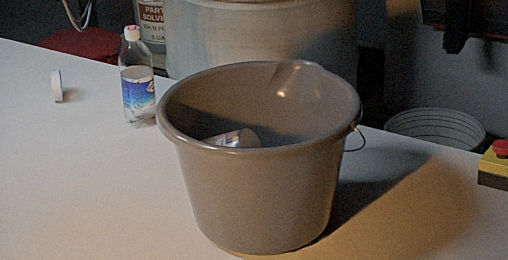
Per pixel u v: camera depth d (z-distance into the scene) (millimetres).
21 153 2063
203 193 1649
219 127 1838
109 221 1820
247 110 1849
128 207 1860
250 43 2677
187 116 1776
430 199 1841
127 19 4921
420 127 3154
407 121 3130
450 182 1891
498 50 3144
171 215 1829
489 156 1864
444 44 2992
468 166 1941
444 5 3093
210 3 2673
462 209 1807
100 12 5022
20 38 4759
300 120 1834
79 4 3952
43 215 1847
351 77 2907
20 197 1908
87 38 3685
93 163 2013
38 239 1777
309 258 1692
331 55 2776
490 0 3005
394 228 1762
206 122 1818
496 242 1711
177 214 1831
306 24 2681
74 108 2239
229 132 1769
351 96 1691
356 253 1699
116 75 2388
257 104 1847
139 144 2076
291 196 1615
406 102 3412
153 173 1968
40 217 1842
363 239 1735
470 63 3217
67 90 2324
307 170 1597
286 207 1626
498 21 3014
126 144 2079
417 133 3161
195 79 1784
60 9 5083
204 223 1704
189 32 2745
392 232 1751
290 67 1829
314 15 2687
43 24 4908
